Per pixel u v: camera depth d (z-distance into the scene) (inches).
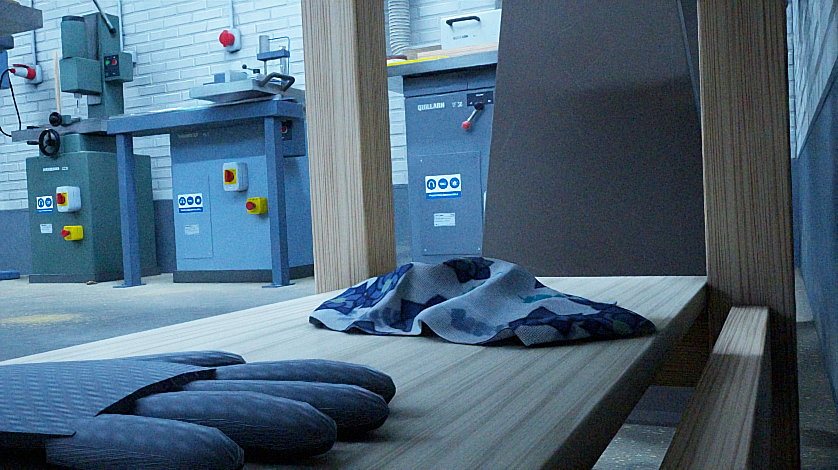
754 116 25.64
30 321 97.32
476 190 117.19
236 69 168.62
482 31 120.05
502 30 43.97
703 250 39.90
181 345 18.08
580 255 42.67
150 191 174.62
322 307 20.46
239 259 143.76
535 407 11.00
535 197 43.62
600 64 41.69
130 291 134.91
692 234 40.09
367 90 32.66
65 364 11.13
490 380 12.87
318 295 28.14
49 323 94.33
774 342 25.71
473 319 17.43
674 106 40.17
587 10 41.85
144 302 114.56
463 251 118.60
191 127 141.27
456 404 11.38
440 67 115.94
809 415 39.99
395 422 10.55
